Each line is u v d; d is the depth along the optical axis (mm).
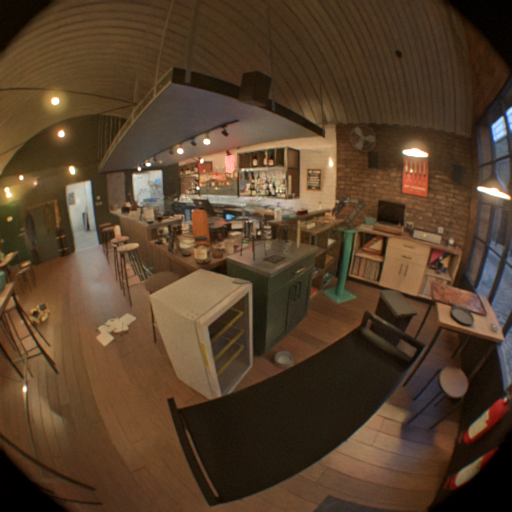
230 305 1086
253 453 299
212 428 366
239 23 1454
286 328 1761
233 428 370
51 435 409
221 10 1190
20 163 2411
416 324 1762
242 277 1519
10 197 2413
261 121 2058
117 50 1573
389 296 1614
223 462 271
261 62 2222
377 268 2613
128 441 728
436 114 1456
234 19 1375
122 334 1804
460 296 966
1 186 2032
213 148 3790
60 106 2350
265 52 1984
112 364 1385
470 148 1305
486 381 403
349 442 770
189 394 1246
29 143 2443
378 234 2459
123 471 476
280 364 1525
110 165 3880
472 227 1520
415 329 1689
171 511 288
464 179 1562
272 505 407
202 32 1642
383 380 450
